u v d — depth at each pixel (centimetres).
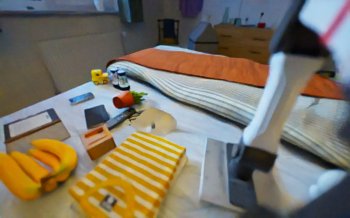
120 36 188.3
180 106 68.9
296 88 23.9
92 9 163.3
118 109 65.5
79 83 158.1
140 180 34.7
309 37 21.3
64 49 135.0
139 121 52.4
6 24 104.4
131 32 214.4
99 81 84.3
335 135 8.2
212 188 36.5
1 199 33.7
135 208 29.8
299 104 63.4
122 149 42.2
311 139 41.5
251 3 204.7
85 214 29.2
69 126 55.2
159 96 76.4
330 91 72.4
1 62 107.8
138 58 107.6
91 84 85.4
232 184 36.6
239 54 208.7
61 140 48.7
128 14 177.6
